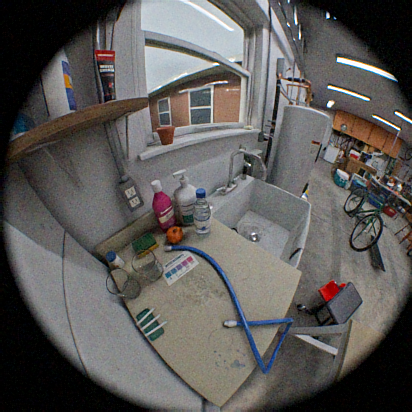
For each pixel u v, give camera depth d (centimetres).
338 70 93.1
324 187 261.3
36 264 6.2
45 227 11.8
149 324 21.7
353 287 57.1
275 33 44.6
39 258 7.3
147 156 34.7
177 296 30.1
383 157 266.8
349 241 129.8
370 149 275.3
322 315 67.2
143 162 37.5
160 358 16.3
